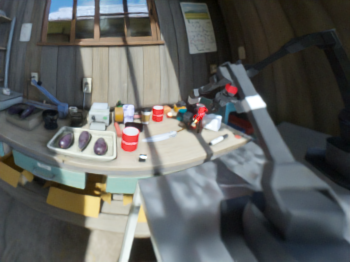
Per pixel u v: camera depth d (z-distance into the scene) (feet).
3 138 1.175
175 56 2.721
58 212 0.719
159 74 2.705
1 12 3.646
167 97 2.466
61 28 14.633
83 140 1.300
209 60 2.380
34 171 0.952
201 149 0.677
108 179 0.786
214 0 2.754
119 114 1.925
